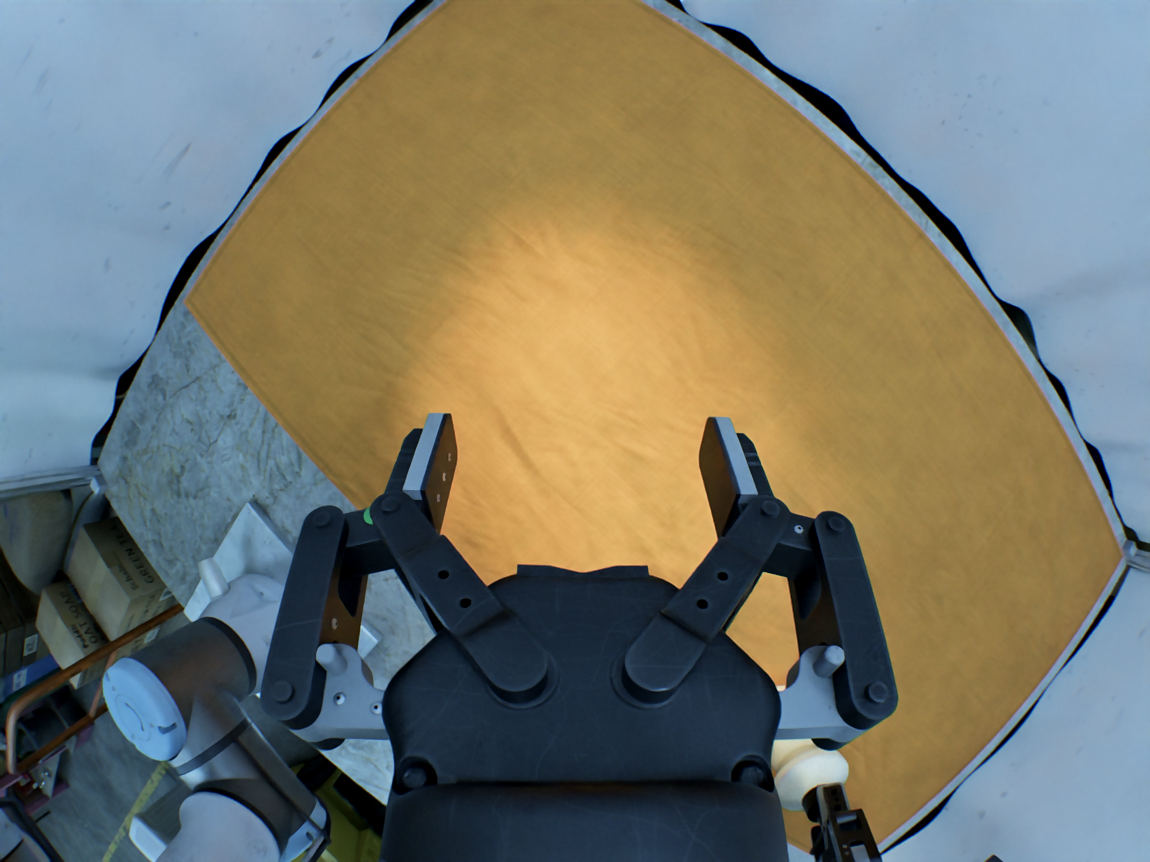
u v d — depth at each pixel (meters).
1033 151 0.245
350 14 0.364
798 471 0.422
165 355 0.464
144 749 0.249
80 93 0.201
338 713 0.087
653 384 0.428
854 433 0.417
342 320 0.445
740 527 0.120
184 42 0.255
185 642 0.317
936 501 0.413
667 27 0.409
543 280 0.430
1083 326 0.318
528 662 0.085
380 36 0.419
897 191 0.402
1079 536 0.397
